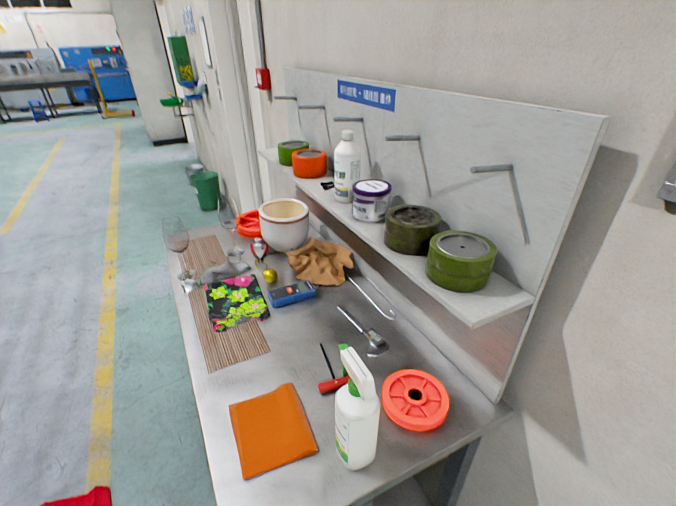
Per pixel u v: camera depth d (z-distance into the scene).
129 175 4.963
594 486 0.686
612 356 0.591
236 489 0.673
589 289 0.596
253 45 1.816
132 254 3.113
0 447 1.649
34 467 1.566
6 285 2.765
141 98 5.837
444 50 0.738
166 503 1.429
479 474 1.017
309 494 0.662
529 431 0.801
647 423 0.568
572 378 0.668
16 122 8.665
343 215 0.948
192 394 1.865
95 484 1.498
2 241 3.392
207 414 0.809
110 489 1.480
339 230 1.332
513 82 0.621
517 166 0.602
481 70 0.672
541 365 0.724
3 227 3.654
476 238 0.683
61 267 2.965
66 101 10.550
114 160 5.618
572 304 0.630
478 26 0.654
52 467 1.564
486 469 0.981
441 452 0.725
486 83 0.670
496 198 0.658
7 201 4.264
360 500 0.662
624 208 0.519
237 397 0.845
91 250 3.194
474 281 0.638
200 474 1.520
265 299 1.159
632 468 0.610
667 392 0.531
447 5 0.702
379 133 0.938
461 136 0.694
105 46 10.663
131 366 2.038
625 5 0.459
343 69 1.107
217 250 1.435
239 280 1.229
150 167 5.250
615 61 0.484
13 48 9.946
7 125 8.370
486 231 0.699
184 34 3.687
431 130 0.763
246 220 1.636
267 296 1.172
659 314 0.514
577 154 0.512
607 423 0.629
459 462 0.923
